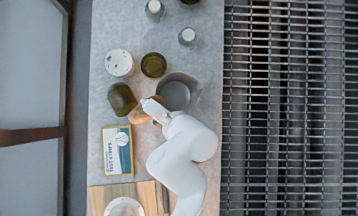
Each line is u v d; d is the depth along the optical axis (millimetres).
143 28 1292
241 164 2483
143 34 1292
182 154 815
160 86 1226
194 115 1293
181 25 1297
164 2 1297
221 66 1300
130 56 1208
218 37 1301
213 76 1298
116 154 1221
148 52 1291
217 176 1292
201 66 1297
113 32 1288
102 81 1284
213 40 1300
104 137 1220
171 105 1288
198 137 820
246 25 2518
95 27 1286
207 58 1298
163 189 1268
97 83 1283
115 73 1205
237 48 2481
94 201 1264
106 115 1282
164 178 818
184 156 820
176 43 1295
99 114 1281
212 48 1300
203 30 1300
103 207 1265
